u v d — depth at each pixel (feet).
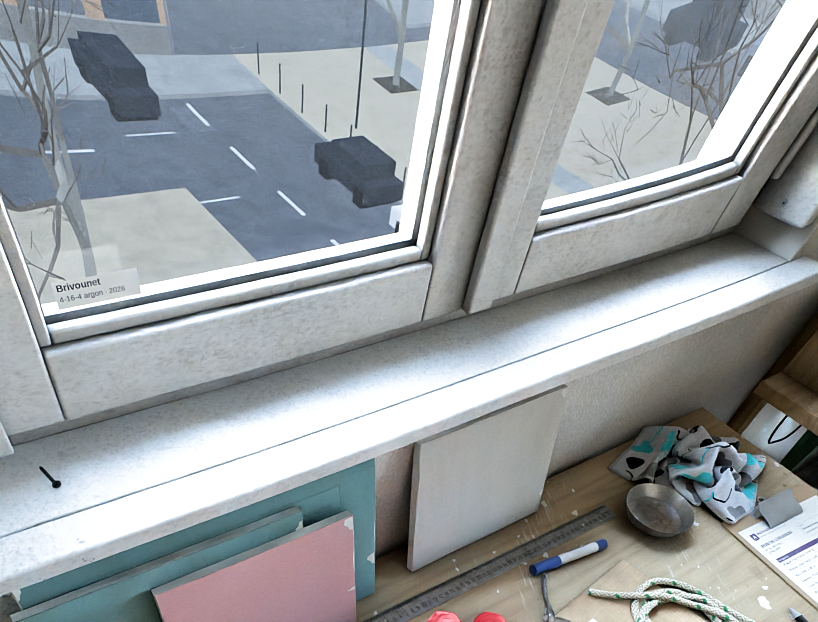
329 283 2.057
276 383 2.209
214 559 2.111
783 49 2.729
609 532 3.258
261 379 2.210
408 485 2.707
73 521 1.748
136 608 2.044
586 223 2.544
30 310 1.601
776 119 2.820
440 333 2.516
